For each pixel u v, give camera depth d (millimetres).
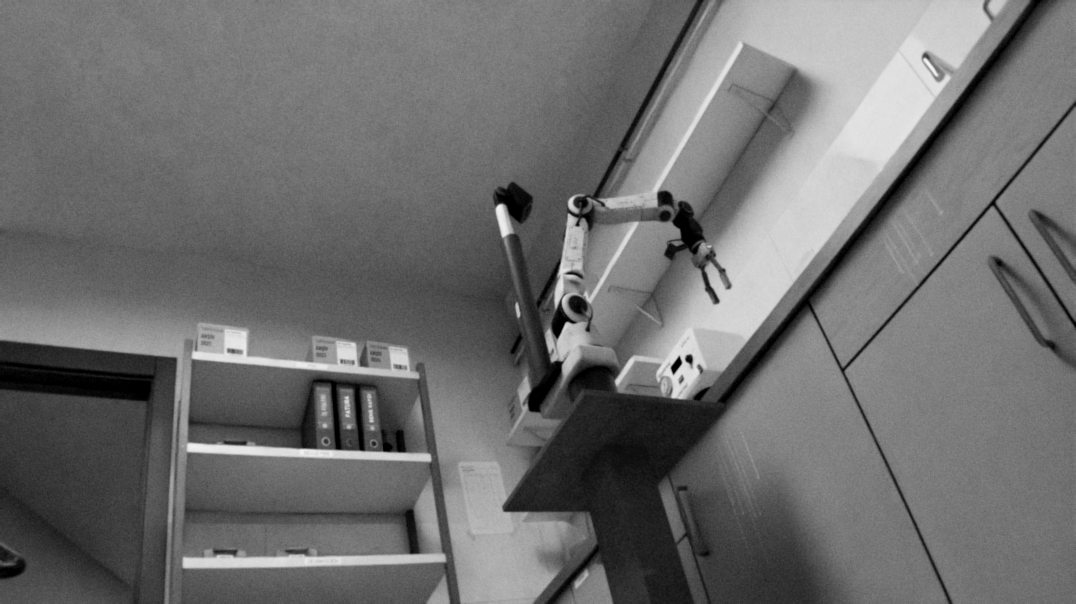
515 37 2813
